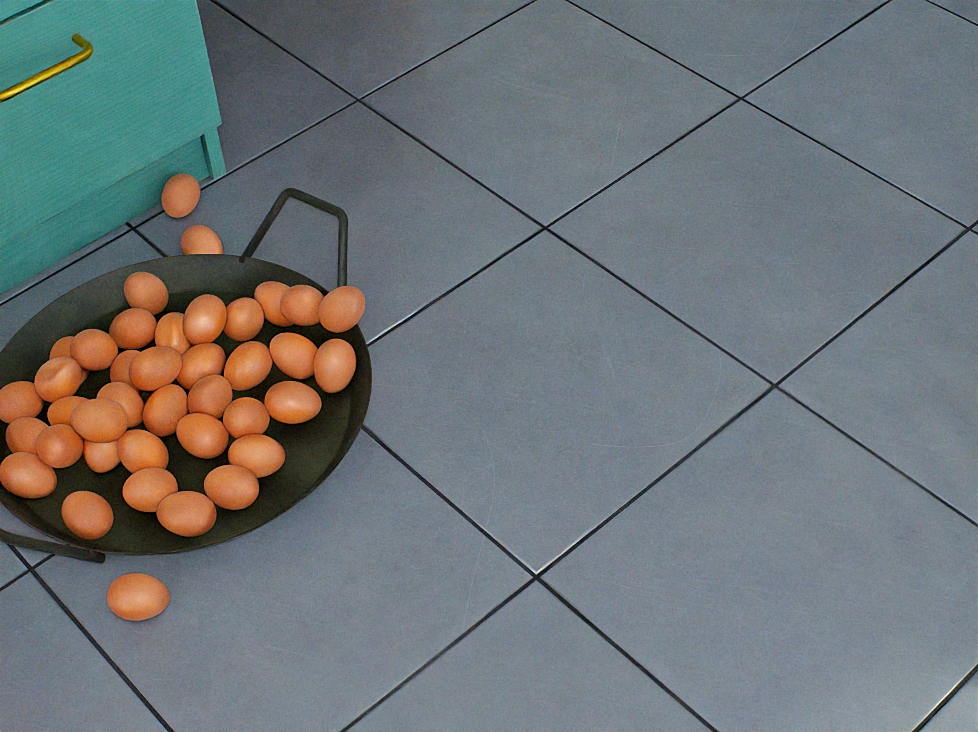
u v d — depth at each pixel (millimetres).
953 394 1484
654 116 1802
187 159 1721
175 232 1694
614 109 1815
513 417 1486
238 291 1620
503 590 1348
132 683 1298
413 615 1333
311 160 1771
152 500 1390
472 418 1488
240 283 1618
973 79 1829
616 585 1347
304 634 1324
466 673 1291
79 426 1394
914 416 1467
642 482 1425
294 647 1315
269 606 1346
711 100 1819
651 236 1658
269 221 1595
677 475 1429
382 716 1265
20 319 1608
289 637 1322
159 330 1534
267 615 1339
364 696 1279
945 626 1303
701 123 1792
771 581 1342
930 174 1711
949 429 1454
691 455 1446
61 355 1512
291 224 1695
